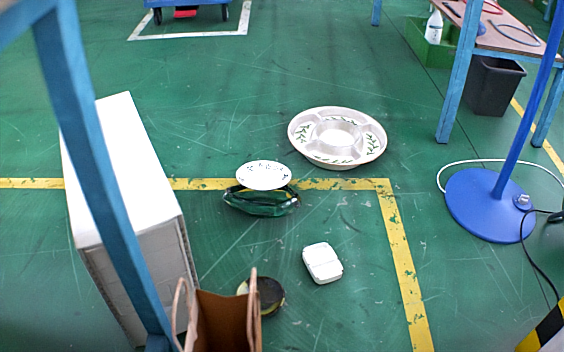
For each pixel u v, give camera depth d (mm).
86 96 382
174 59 1869
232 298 624
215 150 1342
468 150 1369
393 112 1537
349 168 1268
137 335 781
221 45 1984
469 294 925
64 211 1120
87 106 386
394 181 1240
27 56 2028
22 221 1080
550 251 1013
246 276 978
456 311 891
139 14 2421
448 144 1392
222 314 662
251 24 2211
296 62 1838
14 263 961
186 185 1215
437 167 1294
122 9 2534
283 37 2065
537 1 3131
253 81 1695
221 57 1875
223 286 954
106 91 1652
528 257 993
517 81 1412
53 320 846
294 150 1347
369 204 1165
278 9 2422
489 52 1148
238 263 1007
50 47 325
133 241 540
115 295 674
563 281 928
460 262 1002
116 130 809
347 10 2451
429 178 1253
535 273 958
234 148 1351
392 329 865
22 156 1317
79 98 367
